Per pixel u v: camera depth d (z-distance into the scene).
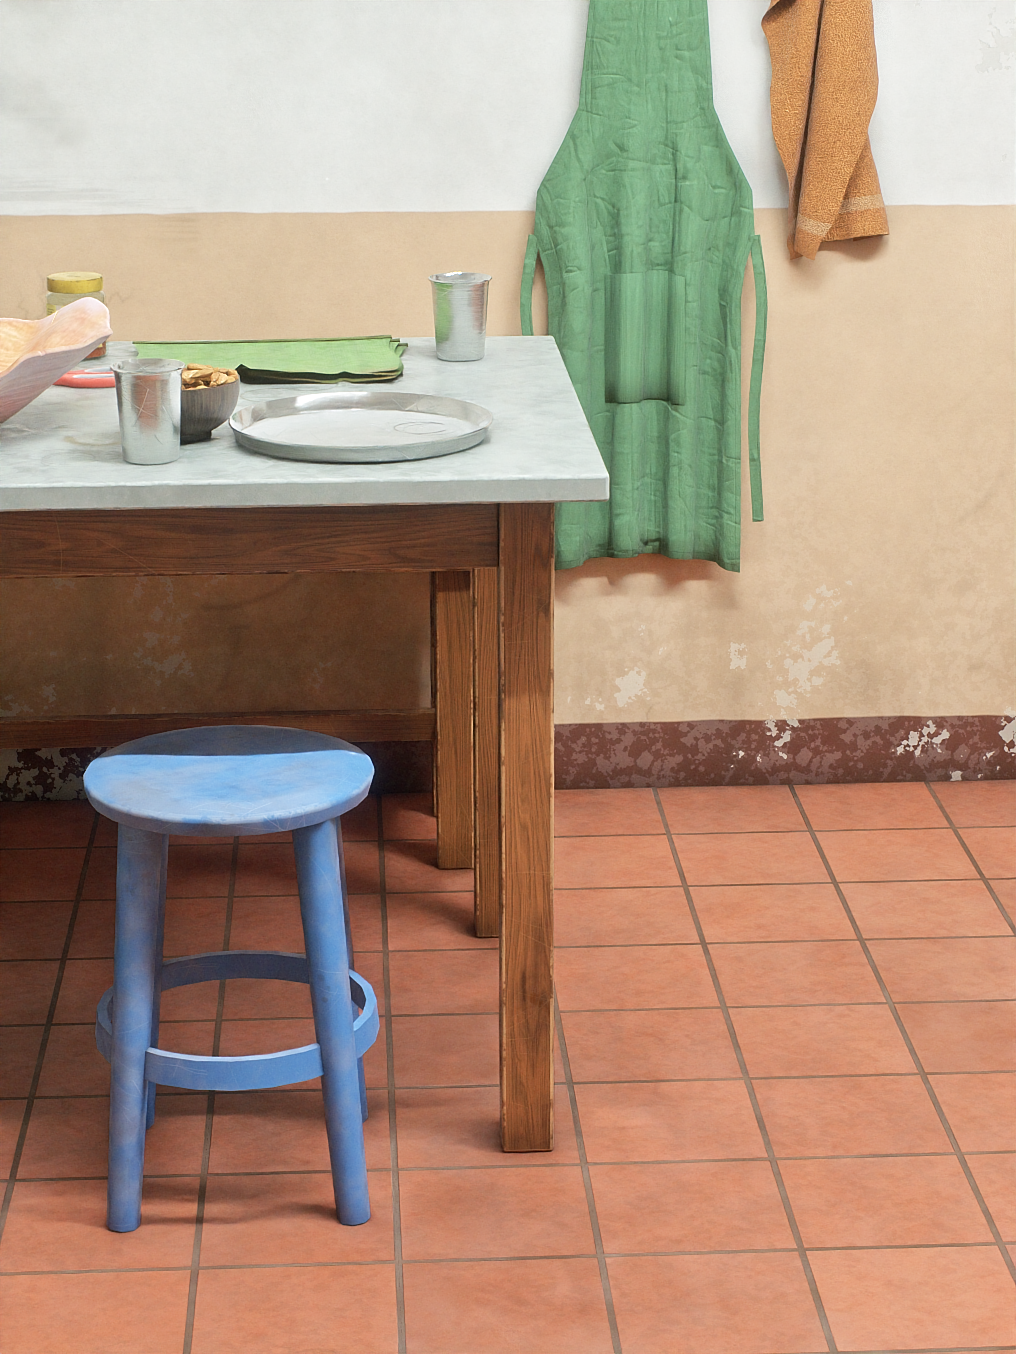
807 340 4.017
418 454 2.861
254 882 3.835
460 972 3.540
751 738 4.185
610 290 3.952
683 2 3.838
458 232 3.945
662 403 4.005
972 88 3.927
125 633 4.085
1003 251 3.996
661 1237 2.888
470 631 3.780
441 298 3.344
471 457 2.878
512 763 2.939
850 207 3.941
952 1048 3.321
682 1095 3.203
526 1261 2.842
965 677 4.176
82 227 3.914
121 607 4.074
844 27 3.827
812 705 4.176
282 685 4.121
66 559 2.865
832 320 4.011
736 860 3.909
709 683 4.157
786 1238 2.885
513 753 2.936
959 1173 3.020
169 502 2.787
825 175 3.891
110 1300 2.771
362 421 3.043
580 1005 3.442
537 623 2.897
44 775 4.141
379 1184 3.000
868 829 4.024
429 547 2.882
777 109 3.874
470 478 2.798
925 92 3.925
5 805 4.131
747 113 3.920
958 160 3.955
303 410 3.076
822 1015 3.412
